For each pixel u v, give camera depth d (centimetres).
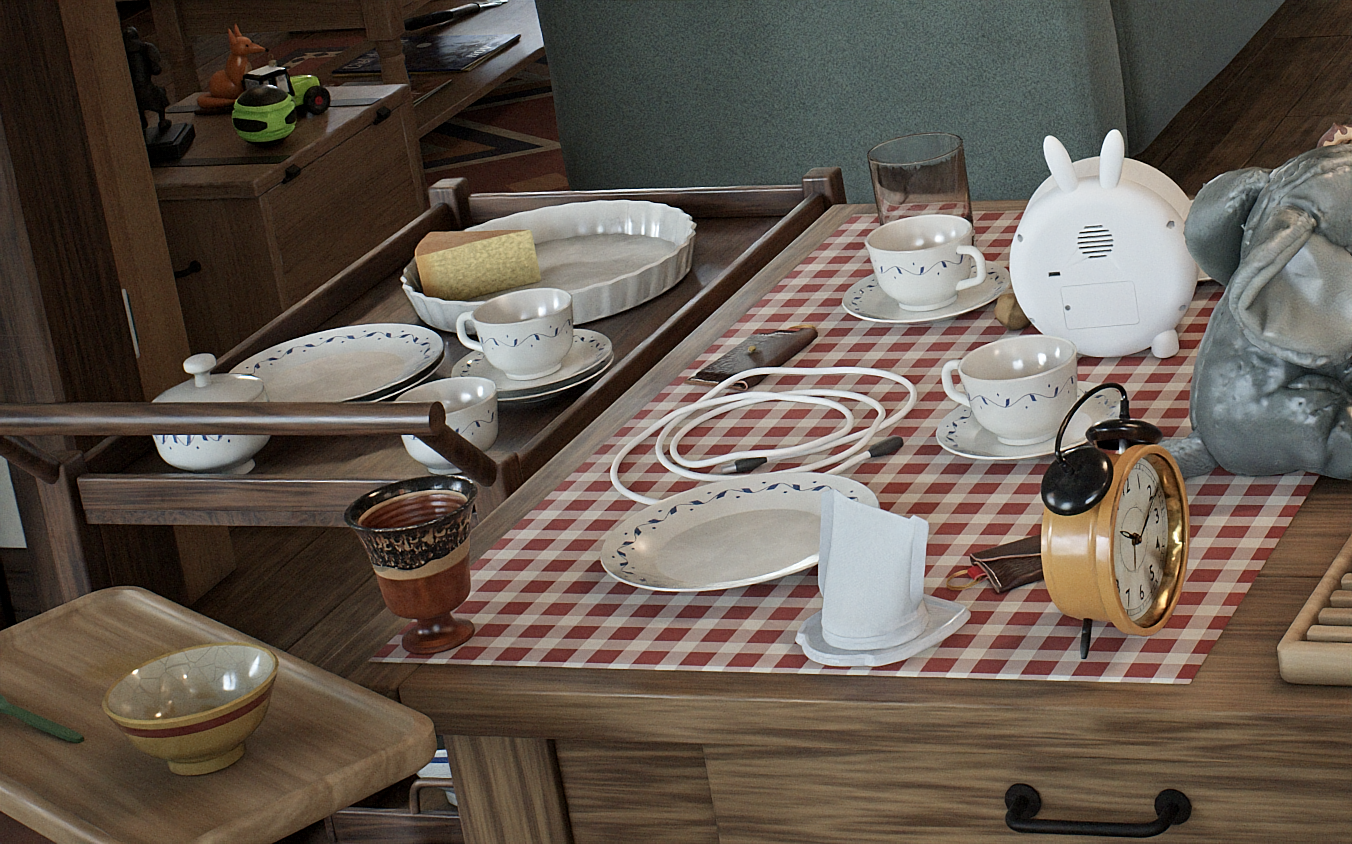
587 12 533.6
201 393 294.4
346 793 216.2
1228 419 243.2
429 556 235.5
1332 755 211.5
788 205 342.6
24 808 219.4
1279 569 231.6
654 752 235.6
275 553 462.0
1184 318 279.3
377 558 236.2
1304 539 235.6
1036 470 253.7
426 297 323.6
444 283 329.8
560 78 538.9
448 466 289.0
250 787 218.3
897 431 265.0
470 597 246.5
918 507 250.3
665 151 535.8
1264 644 221.2
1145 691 217.3
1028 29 509.2
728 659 230.5
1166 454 226.1
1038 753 218.5
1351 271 240.7
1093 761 222.3
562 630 238.8
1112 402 259.7
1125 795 222.2
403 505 241.6
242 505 288.1
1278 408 241.4
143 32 760.3
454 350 319.5
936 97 517.4
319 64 708.2
